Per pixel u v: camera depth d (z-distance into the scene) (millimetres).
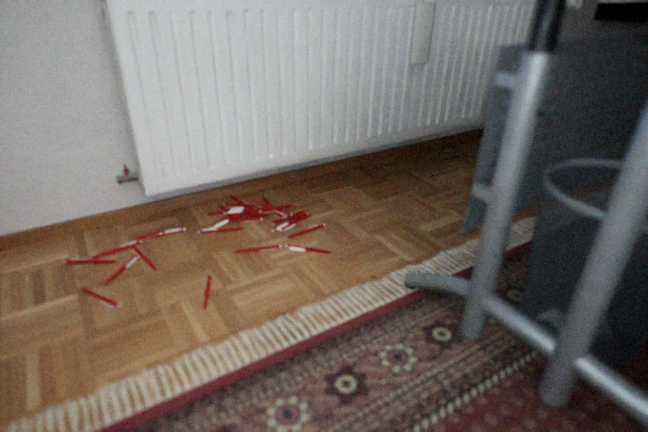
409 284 1078
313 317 1011
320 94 1415
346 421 766
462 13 1599
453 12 1573
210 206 1484
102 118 1240
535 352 915
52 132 1188
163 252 1235
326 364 877
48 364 878
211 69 1195
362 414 779
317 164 1723
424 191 1615
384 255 1240
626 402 673
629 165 583
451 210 1487
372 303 1057
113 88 1223
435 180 1705
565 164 933
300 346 918
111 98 1231
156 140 1200
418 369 870
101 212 1350
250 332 965
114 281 1116
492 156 832
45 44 1099
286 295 1078
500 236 807
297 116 1411
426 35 1494
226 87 1239
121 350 913
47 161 1212
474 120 1887
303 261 1208
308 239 1309
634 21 1021
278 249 1259
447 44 1628
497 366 880
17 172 1184
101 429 744
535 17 646
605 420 776
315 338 939
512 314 834
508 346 929
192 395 807
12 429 742
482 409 792
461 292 924
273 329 961
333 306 1045
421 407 794
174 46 1124
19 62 1086
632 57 955
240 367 866
